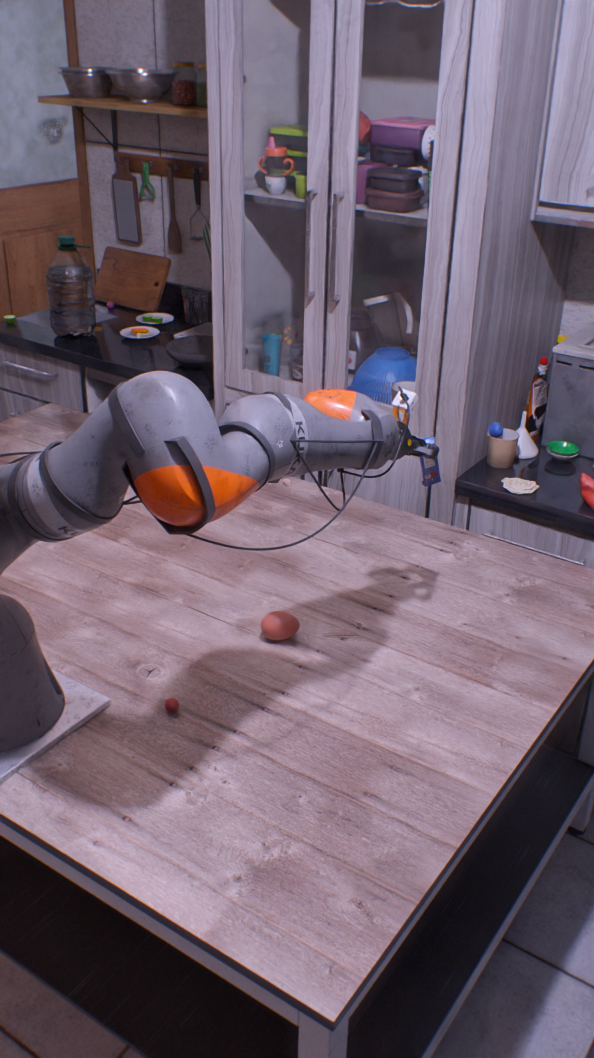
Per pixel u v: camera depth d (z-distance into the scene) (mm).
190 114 2979
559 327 2830
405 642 1962
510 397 2658
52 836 1485
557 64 2240
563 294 2778
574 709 2578
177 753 1656
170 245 3515
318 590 2131
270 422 1446
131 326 3456
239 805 1551
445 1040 1984
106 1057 1938
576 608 2087
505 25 2017
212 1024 1750
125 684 1822
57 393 3351
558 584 2174
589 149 2271
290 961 1298
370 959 1303
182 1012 1769
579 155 2288
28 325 3442
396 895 1398
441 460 2507
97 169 3623
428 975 1847
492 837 2161
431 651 1936
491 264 2301
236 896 1391
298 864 1446
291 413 1478
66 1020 2007
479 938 1924
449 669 1884
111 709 1756
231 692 1807
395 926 1351
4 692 1611
